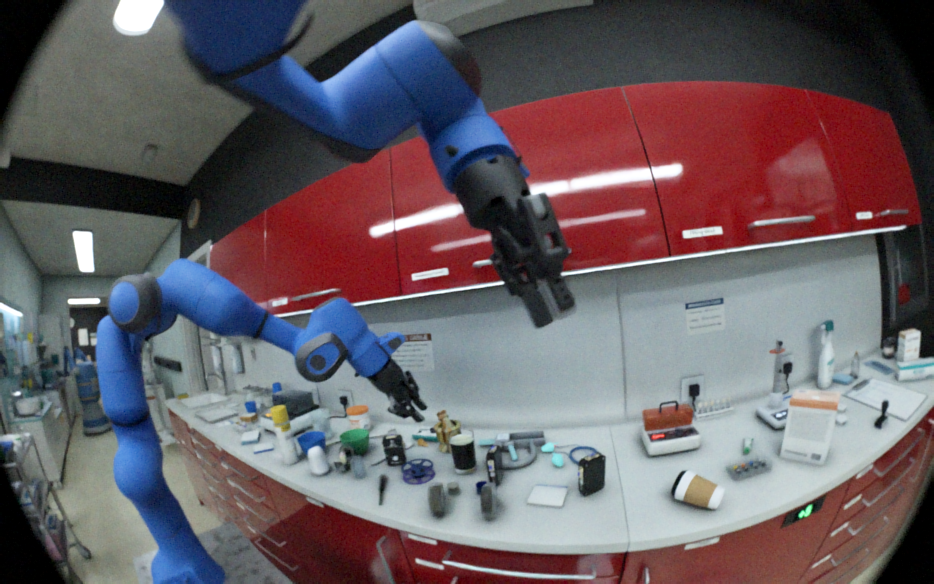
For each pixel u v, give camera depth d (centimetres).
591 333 88.5
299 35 10.4
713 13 62.1
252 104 13.6
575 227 59.2
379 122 24.0
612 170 56.1
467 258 67.7
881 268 37.7
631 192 54.8
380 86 21.3
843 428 26.7
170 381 257.8
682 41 71.2
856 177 27.5
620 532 37.8
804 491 22.0
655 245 53.3
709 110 46.4
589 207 58.1
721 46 64.4
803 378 57.9
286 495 68.2
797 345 60.1
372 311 117.7
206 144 180.4
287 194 141.7
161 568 17.2
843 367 48.1
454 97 25.3
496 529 46.5
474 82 24.9
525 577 42.1
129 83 70.5
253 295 100.3
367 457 82.4
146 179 175.2
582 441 77.5
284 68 13.3
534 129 61.9
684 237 50.9
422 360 109.4
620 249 56.0
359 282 79.0
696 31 67.7
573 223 59.4
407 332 111.7
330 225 83.4
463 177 27.5
